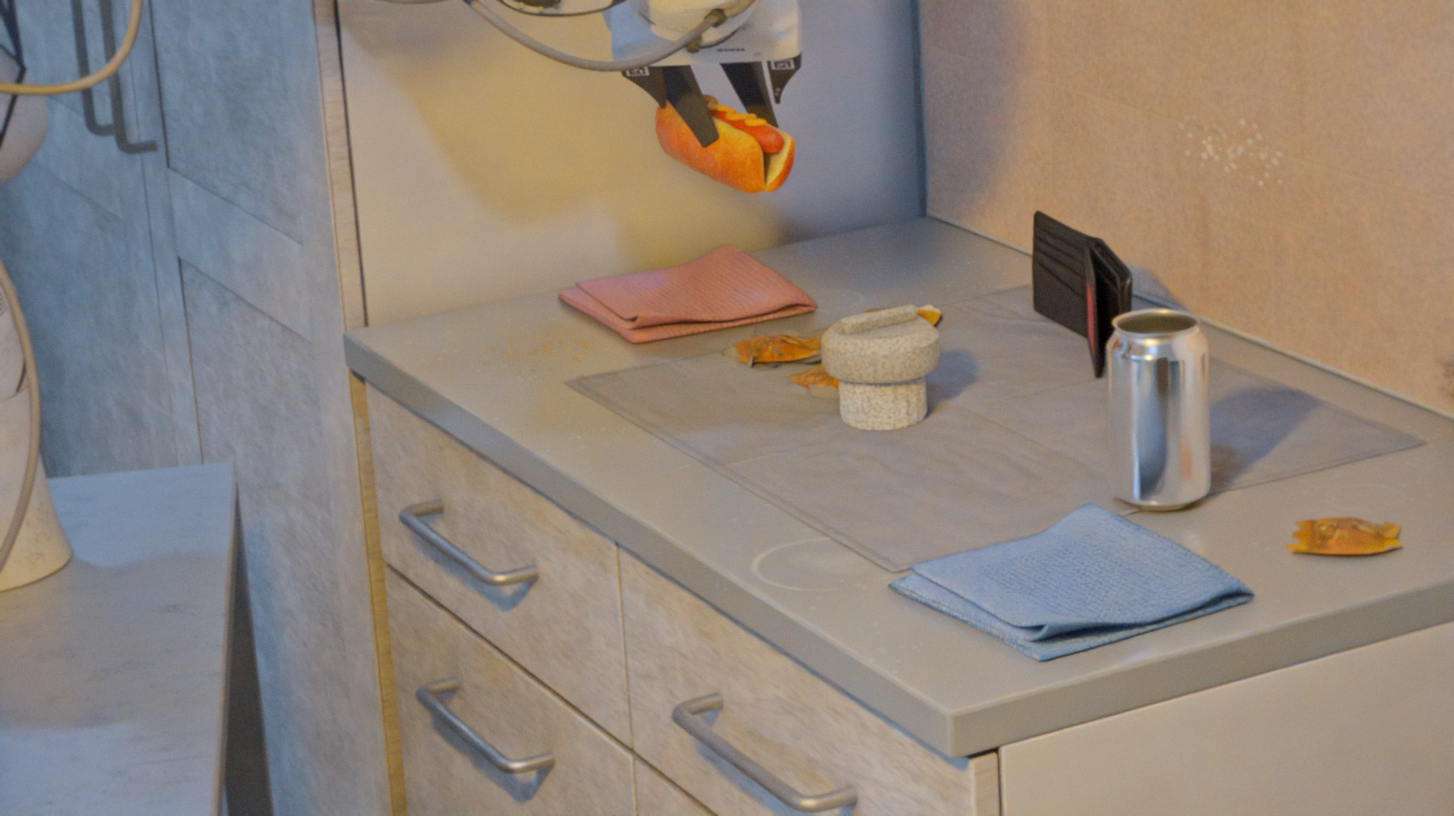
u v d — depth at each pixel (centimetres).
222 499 271.4
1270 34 245.4
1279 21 244.1
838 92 291.5
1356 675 205.2
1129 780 199.0
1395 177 235.6
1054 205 276.8
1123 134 265.5
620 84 281.5
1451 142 229.3
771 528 222.3
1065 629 198.4
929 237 288.5
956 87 287.2
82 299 347.1
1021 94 278.0
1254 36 247.3
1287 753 204.2
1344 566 209.6
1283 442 232.2
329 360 280.2
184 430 322.4
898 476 230.3
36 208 356.4
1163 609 202.0
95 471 356.0
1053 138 274.9
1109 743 197.6
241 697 283.0
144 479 277.3
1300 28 242.1
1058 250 259.6
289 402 292.7
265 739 287.3
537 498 245.4
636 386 253.2
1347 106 238.9
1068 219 275.3
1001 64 279.9
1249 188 251.6
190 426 320.3
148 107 312.1
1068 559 210.8
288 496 298.2
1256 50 247.4
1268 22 245.4
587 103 280.5
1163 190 262.0
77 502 272.8
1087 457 231.6
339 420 280.9
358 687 290.4
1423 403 237.3
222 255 300.7
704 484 231.4
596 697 242.8
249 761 284.9
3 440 253.4
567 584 243.5
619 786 242.2
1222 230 255.9
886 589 210.6
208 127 297.9
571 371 258.1
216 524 265.7
